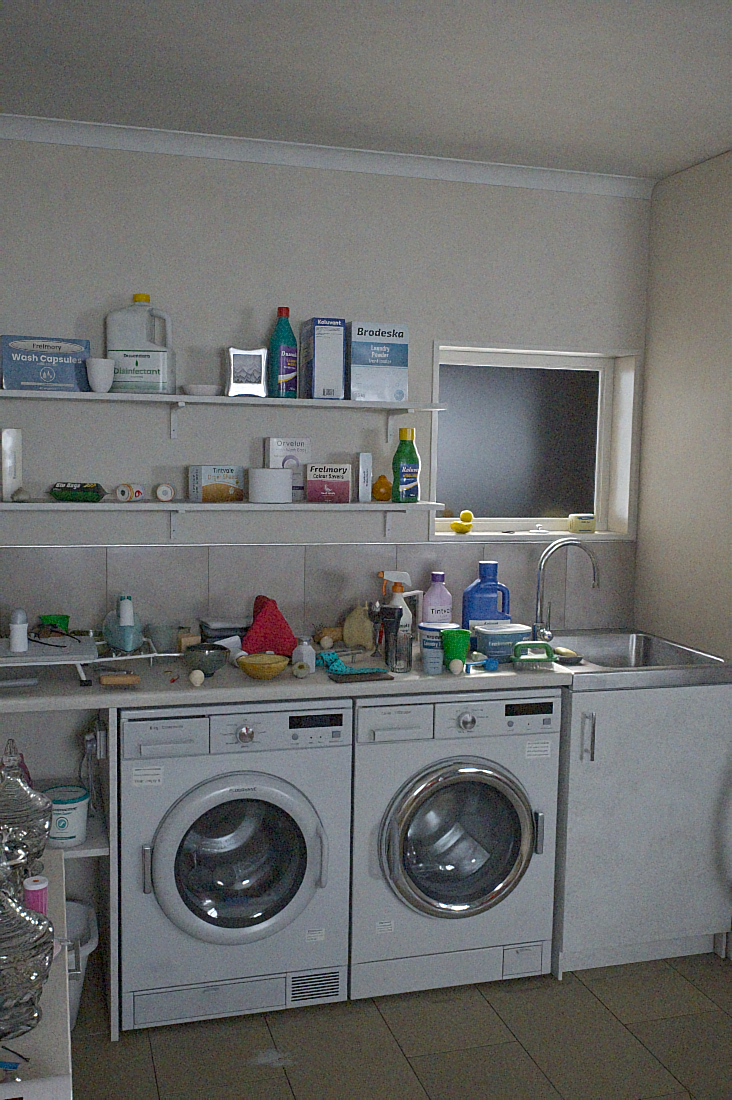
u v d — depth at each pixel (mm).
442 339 3419
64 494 2978
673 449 3462
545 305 3507
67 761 3220
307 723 2773
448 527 3625
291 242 3251
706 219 3275
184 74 2601
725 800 3132
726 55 2410
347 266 3307
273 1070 2592
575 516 3645
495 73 2554
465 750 2915
